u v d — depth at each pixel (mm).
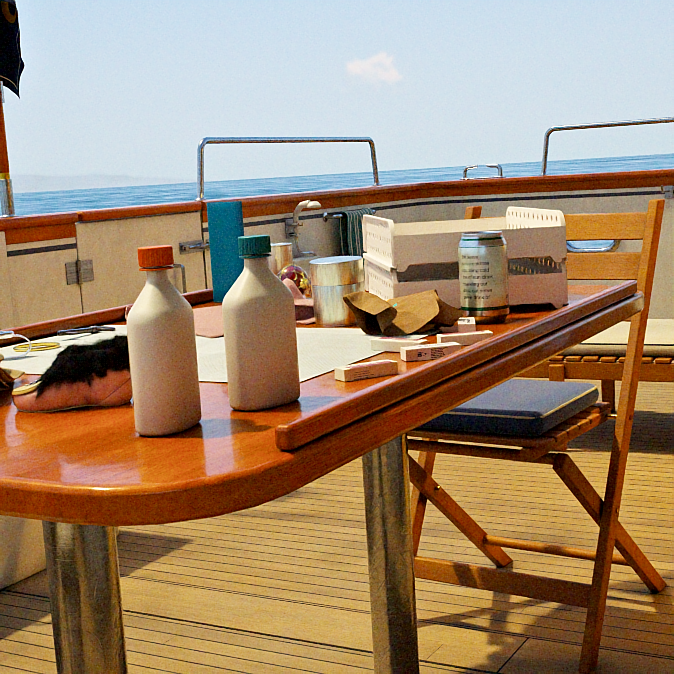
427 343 1410
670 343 3632
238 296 1049
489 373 1242
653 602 2471
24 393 1120
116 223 3986
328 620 2477
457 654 2265
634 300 1761
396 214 5893
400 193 5921
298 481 896
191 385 1003
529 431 2052
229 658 2314
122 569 2892
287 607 2566
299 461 897
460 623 2421
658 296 5659
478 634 2355
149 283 982
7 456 940
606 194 5705
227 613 2552
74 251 3804
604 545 2202
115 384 1124
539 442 2022
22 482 862
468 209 2620
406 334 1490
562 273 1656
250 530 3149
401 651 1878
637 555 2403
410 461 2374
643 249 2351
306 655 2307
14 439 1004
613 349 3709
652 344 3652
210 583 2753
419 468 2405
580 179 5740
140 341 966
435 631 2383
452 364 1162
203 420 1036
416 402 1084
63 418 1083
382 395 1026
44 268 3683
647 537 2894
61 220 3719
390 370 1208
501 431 2085
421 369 1107
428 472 2485
